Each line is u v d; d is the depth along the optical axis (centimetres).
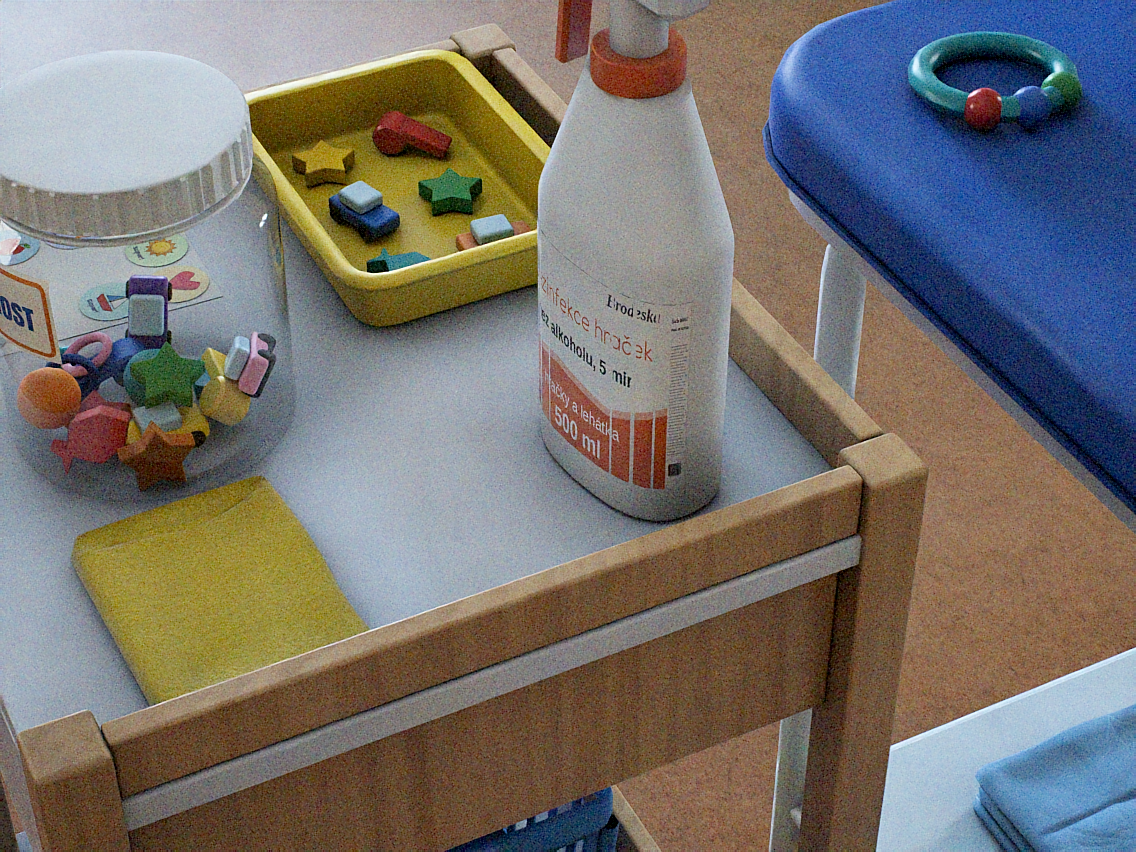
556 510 90.3
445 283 99.2
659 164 79.9
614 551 83.9
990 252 104.7
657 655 89.2
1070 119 113.8
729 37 281.0
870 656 93.4
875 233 111.4
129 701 82.0
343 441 93.7
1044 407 102.0
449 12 286.2
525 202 106.8
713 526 85.0
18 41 280.6
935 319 108.1
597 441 88.5
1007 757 151.7
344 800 85.5
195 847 83.0
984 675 193.3
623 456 87.8
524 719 87.7
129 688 82.5
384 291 97.8
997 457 216.4
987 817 151.4
